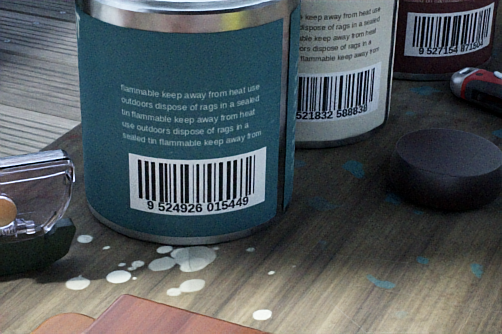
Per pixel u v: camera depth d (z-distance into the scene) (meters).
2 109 1.359
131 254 0.539
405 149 0.594
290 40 0.529
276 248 0.547
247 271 0.527
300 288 0.515
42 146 1.267
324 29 0.613
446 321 0.492
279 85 0.531
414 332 0.484
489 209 0.586
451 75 0.746
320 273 0.527
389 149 0.650
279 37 0.519
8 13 1.681
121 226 0.553
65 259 0.534
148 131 0.520
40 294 0.507
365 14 0.618
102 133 0.537
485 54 0.759
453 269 0.532
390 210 0.583
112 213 0.553
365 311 0.498
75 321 0.464
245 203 0.544
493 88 0.689
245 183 0.539
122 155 0.533
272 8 0.508
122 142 0.529
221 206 0.538
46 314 0.492
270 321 0.490
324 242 0.553
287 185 0.569
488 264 0.536
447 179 0.571
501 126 0.682
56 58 1.516
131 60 0.507
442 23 0.726
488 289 0.516
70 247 0.544
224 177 0.532
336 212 0.580
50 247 0.522
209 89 0.508
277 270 0.528
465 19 0.730
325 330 0.485
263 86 0.522
